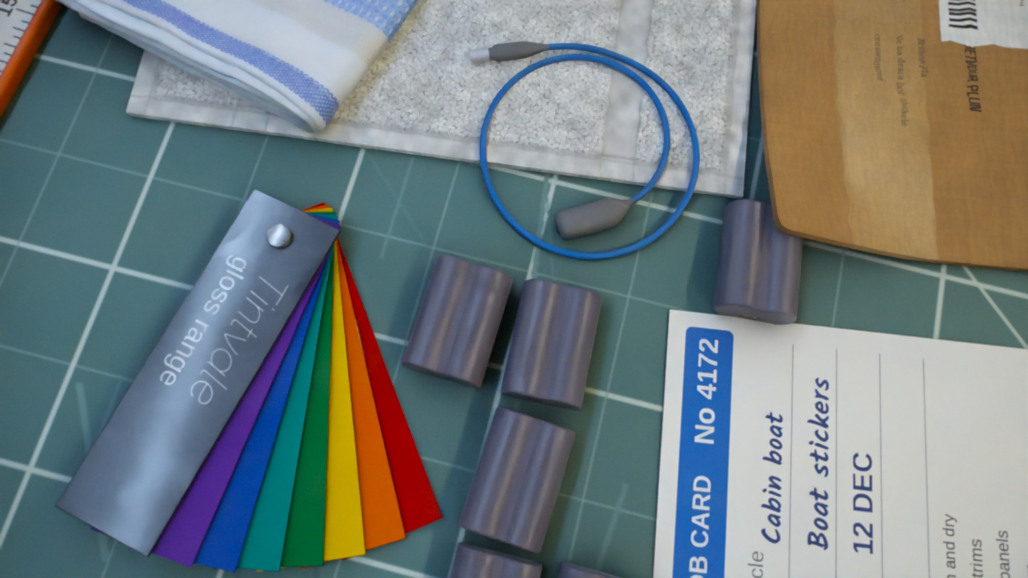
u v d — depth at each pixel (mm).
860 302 366
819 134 378
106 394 350
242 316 344
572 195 379
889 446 348
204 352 340
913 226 370
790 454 346
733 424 349
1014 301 368
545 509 323
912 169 379
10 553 332
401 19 388
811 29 399
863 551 336
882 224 367
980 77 394
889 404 353
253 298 347
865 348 359
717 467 344
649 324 362
